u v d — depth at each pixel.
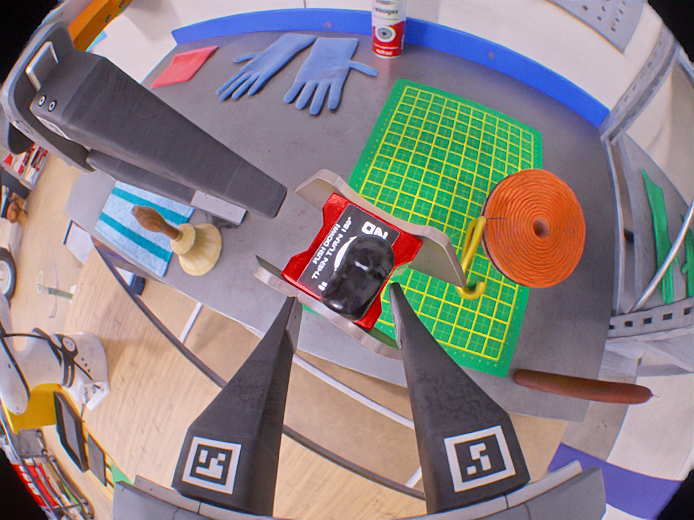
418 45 0.491
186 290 0.379
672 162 0.304
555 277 0.295
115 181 0.448
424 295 0.359
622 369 0.597
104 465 0.884
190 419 0.409
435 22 0.435
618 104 0.321
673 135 0.234
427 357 0.085
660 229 0.308
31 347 0.210
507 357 0.332
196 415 0.411
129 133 0.051
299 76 0.457
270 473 0.063
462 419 0.062
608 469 0.515
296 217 0.396
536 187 0.294
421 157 0.408
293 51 0.484
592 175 0.397
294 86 0.450
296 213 0.398
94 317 0.464
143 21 0.458
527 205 0.299
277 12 0.472
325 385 1.181
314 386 1.181
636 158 0.354
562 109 0.440
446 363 0.081
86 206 0.443
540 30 0.317
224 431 0.063
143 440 0.393
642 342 0.268
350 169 0.411
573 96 0.405
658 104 0.216
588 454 0.724
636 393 0.104
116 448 0.381
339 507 0.362
